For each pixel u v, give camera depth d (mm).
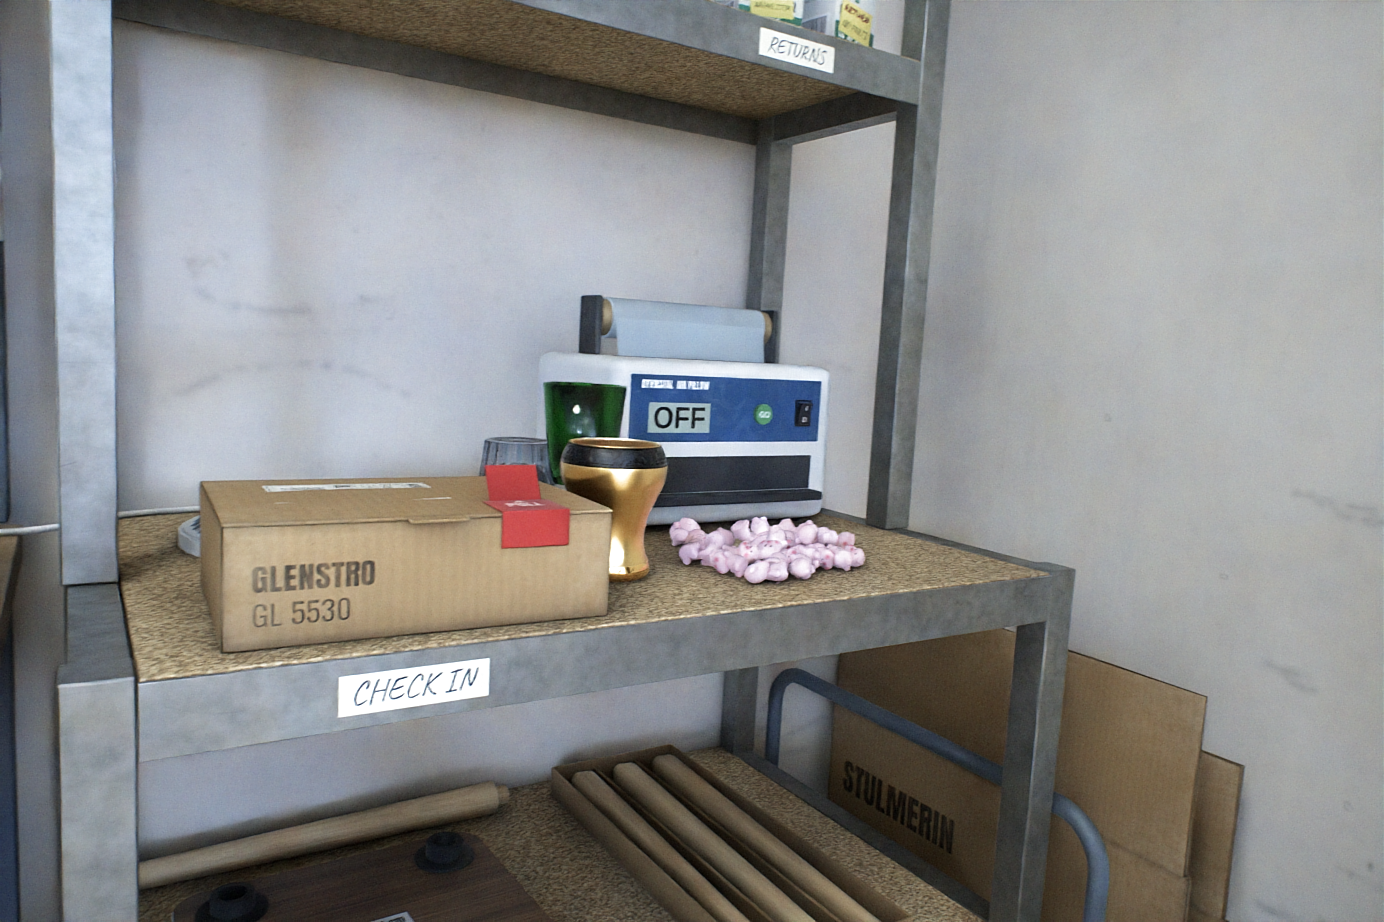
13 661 894
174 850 1021
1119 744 1038
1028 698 921
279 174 994
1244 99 1045
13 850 892
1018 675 931
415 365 1093
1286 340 1012
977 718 1200
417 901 908
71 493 664
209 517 610
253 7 931
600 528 659
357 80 1023
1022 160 1289
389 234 1060
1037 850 937
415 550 597
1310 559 995
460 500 659
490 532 620
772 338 1136
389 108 1044
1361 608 957
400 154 1056
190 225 958
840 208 1389
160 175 939
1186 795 975
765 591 767
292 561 561
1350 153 959
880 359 1084
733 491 1028
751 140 1266
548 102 1113
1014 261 1302
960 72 1376
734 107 1206
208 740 525
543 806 1155
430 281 1090
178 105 940
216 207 968
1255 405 1040
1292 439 1009
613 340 1222
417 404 1100
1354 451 960
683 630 683
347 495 652
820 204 1369
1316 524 990
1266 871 1037
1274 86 1019
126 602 640
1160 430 1131
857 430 1459
